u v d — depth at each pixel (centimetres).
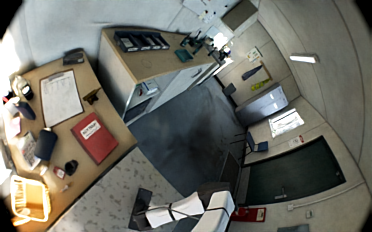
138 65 55.7
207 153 196.5
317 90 127.9
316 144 126.5
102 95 50.3
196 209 29.2
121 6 42.4
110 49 52.0
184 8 80.6
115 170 40.1
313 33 61.6
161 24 84.8
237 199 187.7
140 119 138.8
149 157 126.6
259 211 128.6
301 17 63.2
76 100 38.6
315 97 149.3
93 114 42.7
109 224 27.5
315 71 106.6
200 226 17.3
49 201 15.3
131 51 55.5
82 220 21.1
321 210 52.3
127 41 56.1
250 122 351.4
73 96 37.8
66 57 34.4
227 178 205.0
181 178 142.3
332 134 99.2
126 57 51.8
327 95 96.1
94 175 34.7
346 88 44.4
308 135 152.3
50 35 19.4
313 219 53.8
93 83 48.2
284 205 105.1
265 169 196.5
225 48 211.0
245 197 178.3
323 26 38.6
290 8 69.8
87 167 33.9
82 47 44.7
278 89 256.6
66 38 29.8
